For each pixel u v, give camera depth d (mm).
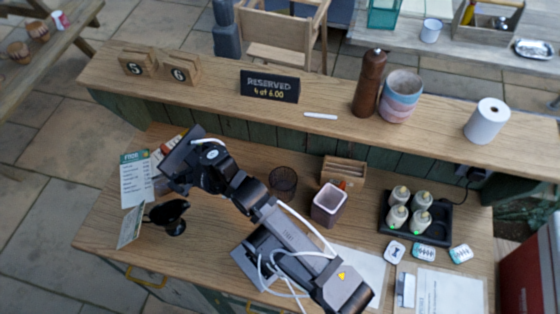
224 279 978
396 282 936
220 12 1216
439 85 2565
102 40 2893
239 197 674
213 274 985
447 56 1647
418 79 760
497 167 762
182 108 1169
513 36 1599
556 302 787
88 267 1908
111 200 1111
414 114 837
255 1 1864
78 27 2292
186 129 1250
